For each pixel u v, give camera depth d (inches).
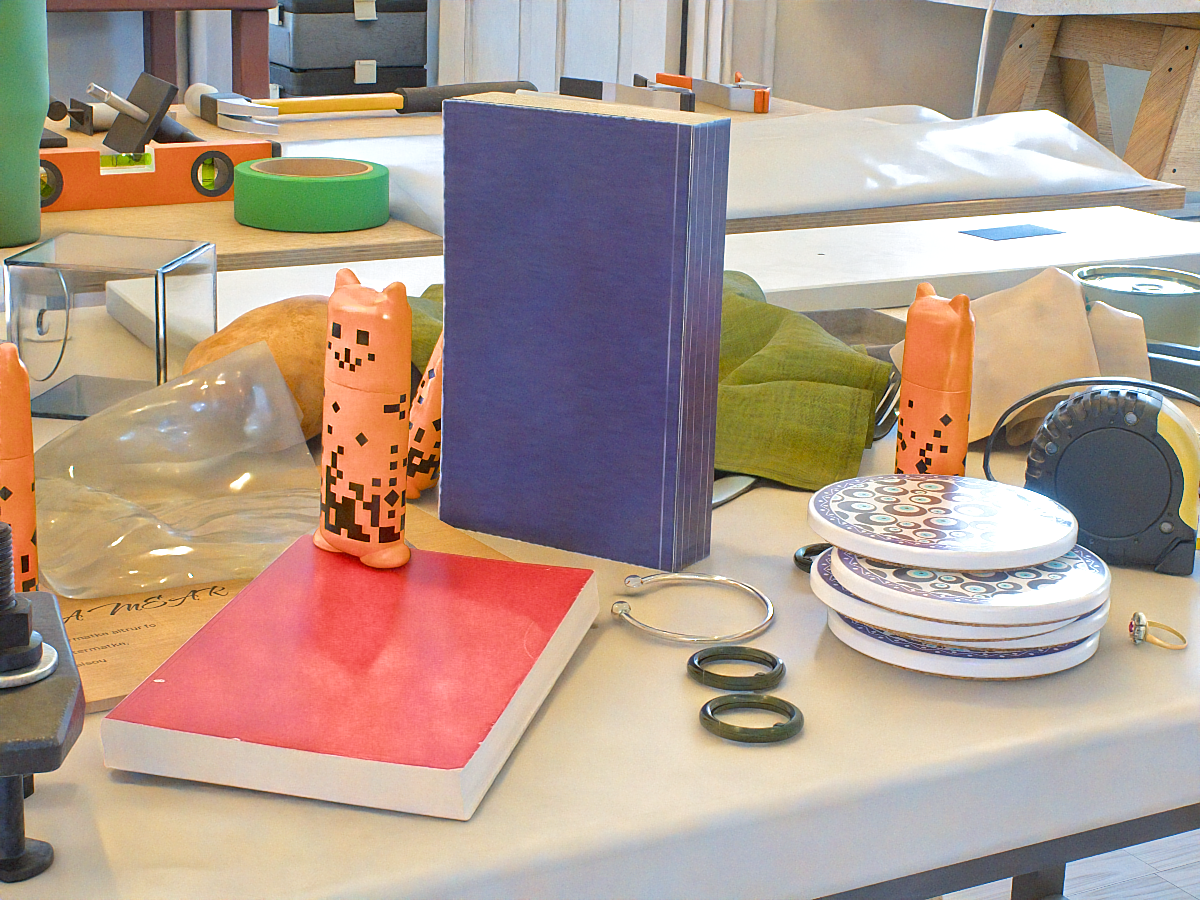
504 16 184.59
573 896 25.82
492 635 29.94
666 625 32.60
